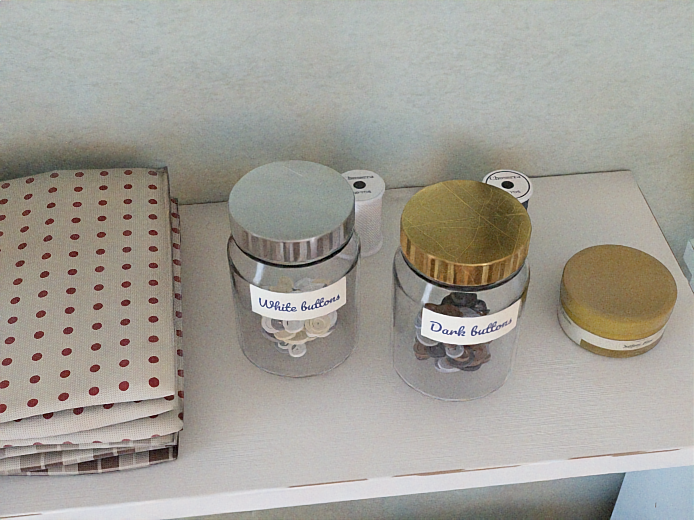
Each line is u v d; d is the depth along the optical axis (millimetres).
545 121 725
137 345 549
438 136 723
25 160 696
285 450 575
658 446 576
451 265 523
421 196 560
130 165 709
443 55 676
